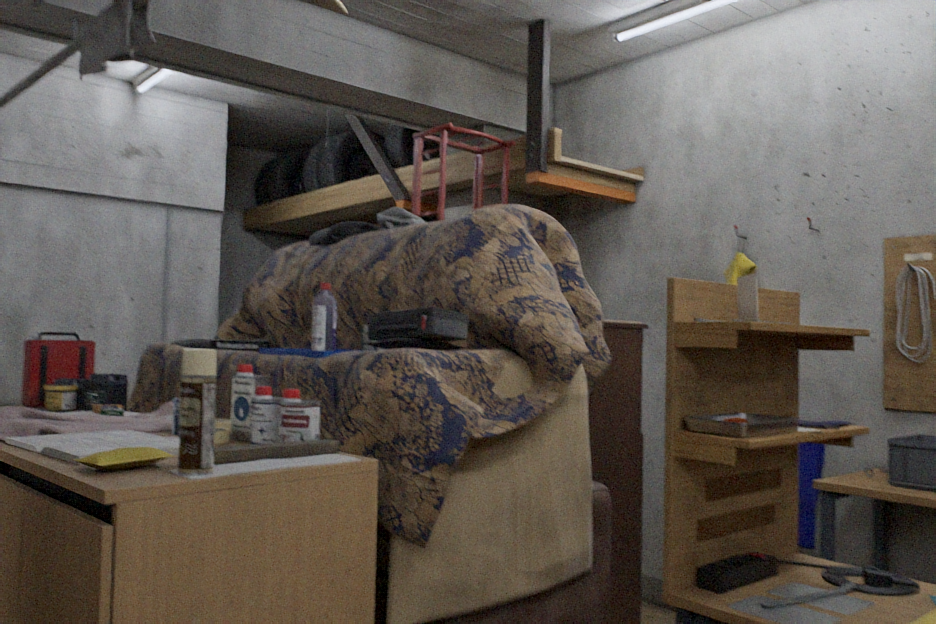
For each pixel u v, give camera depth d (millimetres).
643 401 4139
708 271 3874
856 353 3313
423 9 3699
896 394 3172
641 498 3123
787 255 3565
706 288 1649
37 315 4540
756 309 1599
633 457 3090
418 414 1971
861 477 2989
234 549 1511
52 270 4594
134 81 4793
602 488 2606
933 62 3132
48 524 1527
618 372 3036
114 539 1355
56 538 1493
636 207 4228
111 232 4809
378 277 2845
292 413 1834
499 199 4491
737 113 3789
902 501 2655
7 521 1711
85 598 1379
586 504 2499
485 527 2218
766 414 1801
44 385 2802
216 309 5233
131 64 4548
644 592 4085
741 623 1433
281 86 3871
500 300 2387
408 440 1975
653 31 3892
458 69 4255
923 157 3145
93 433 2000
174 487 1427
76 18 3094
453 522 2143
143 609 1385
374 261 2892
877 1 3308
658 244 4109
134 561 1374
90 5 3050
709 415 1620
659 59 4154
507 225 2583
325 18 3725
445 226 2715
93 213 4743
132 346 4881
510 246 2540
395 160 4895
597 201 4440
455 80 4241
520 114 4556
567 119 4644
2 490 1746
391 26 3909
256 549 1544
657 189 4128
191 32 3306
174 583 1425
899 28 3236
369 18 3819
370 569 1745
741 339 1736
